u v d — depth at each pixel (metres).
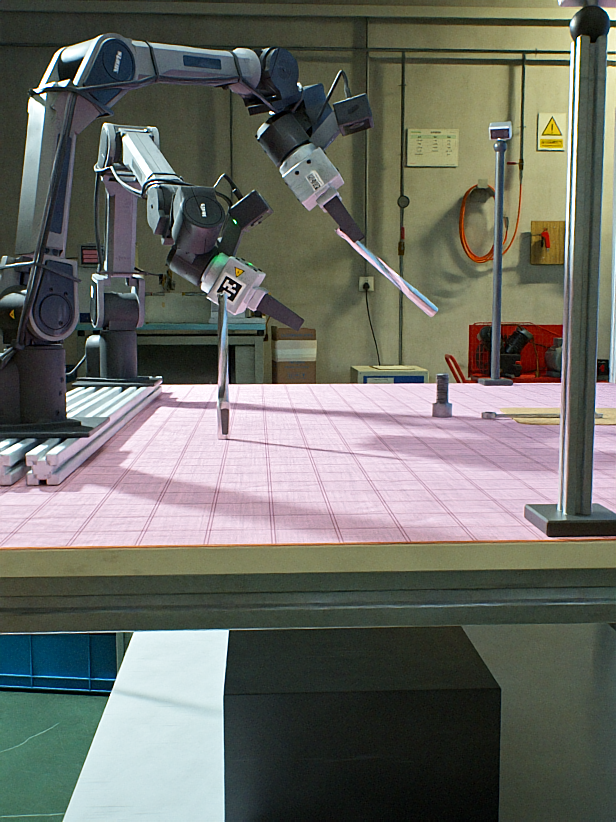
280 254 5.627
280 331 4.671
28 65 5.429
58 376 1.011
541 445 1.117
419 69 5.553
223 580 0.663
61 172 0.968
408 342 5.728
